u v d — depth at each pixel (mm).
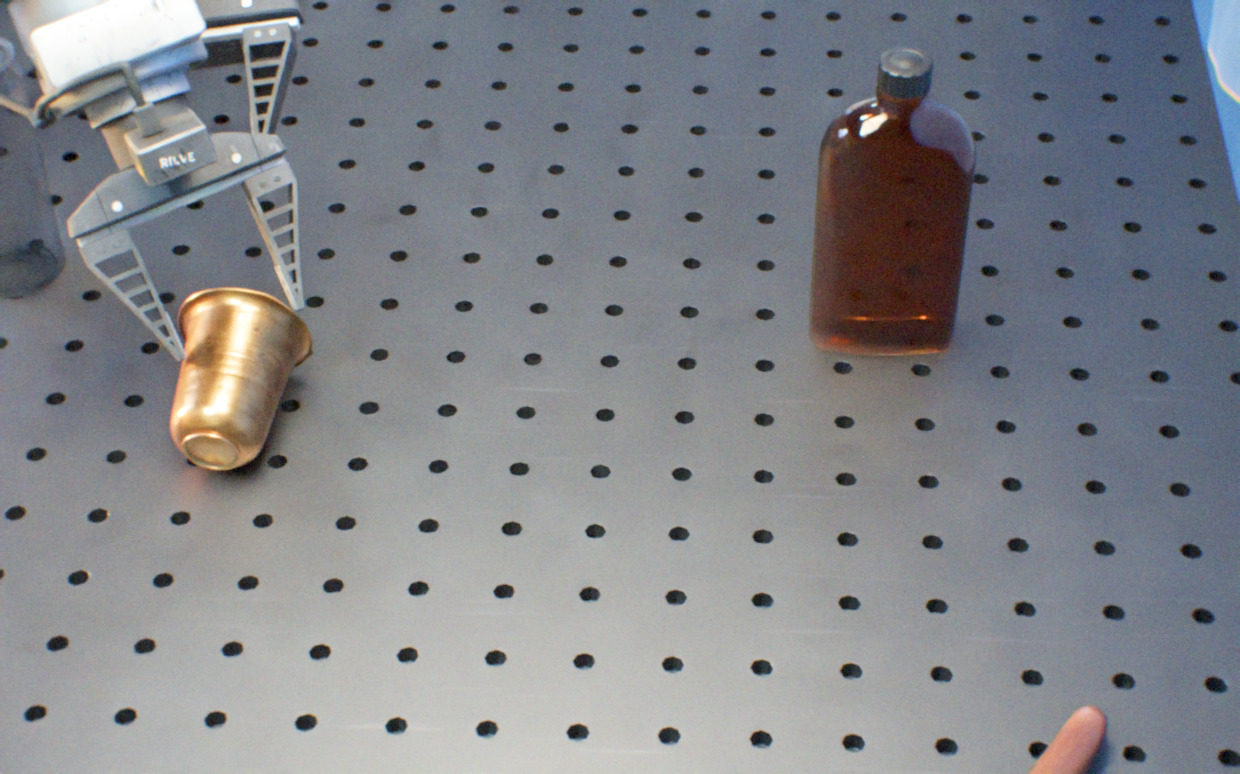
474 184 1602
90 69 1298
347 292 1517
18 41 1742
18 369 1464
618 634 1290
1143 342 1468
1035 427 1411
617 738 1235
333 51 1727
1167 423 1412
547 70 1705
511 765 1222
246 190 1379
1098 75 1688
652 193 1592
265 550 1342
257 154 1371
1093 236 1549
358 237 1560
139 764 1227
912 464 1388
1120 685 1272
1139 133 1634
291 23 1435
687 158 1621
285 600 1313
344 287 1521
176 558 1339
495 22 1753
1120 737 1231
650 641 1286
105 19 1300
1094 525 1348
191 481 1386
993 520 1352
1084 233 1551
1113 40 1721
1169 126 1640
